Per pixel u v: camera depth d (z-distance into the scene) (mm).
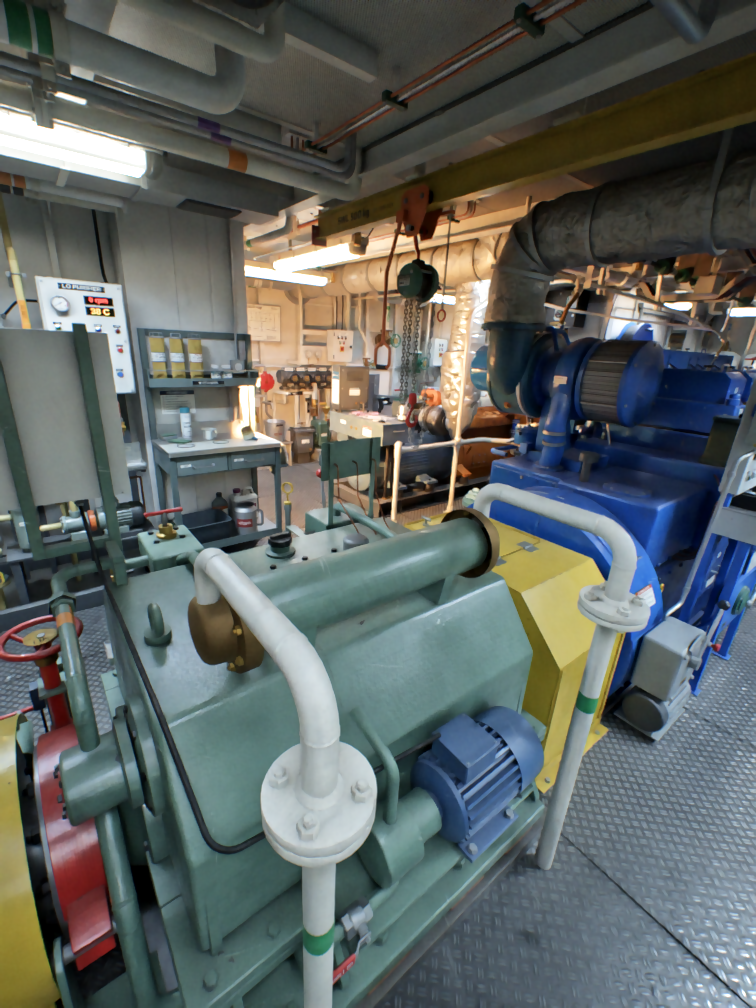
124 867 874
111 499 1298
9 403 1093
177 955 868
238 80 1174
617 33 1123
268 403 5336
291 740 925
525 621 1503
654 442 2621
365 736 953
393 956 1044
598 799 1562
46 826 929
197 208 2078
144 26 1208
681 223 1622
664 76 1314
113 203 2154
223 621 824
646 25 1074
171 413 2857
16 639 1210
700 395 2459
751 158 1454
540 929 1202
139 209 2455
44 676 1238
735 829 1484
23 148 1497
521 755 1120
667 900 1280
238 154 1628
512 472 2490
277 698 938
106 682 1537
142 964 859
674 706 1805
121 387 2433
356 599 994
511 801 1181
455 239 2932
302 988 984
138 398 2775
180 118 1366
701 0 907
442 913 1142
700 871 1357
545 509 1118
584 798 1564
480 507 1290
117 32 1237
